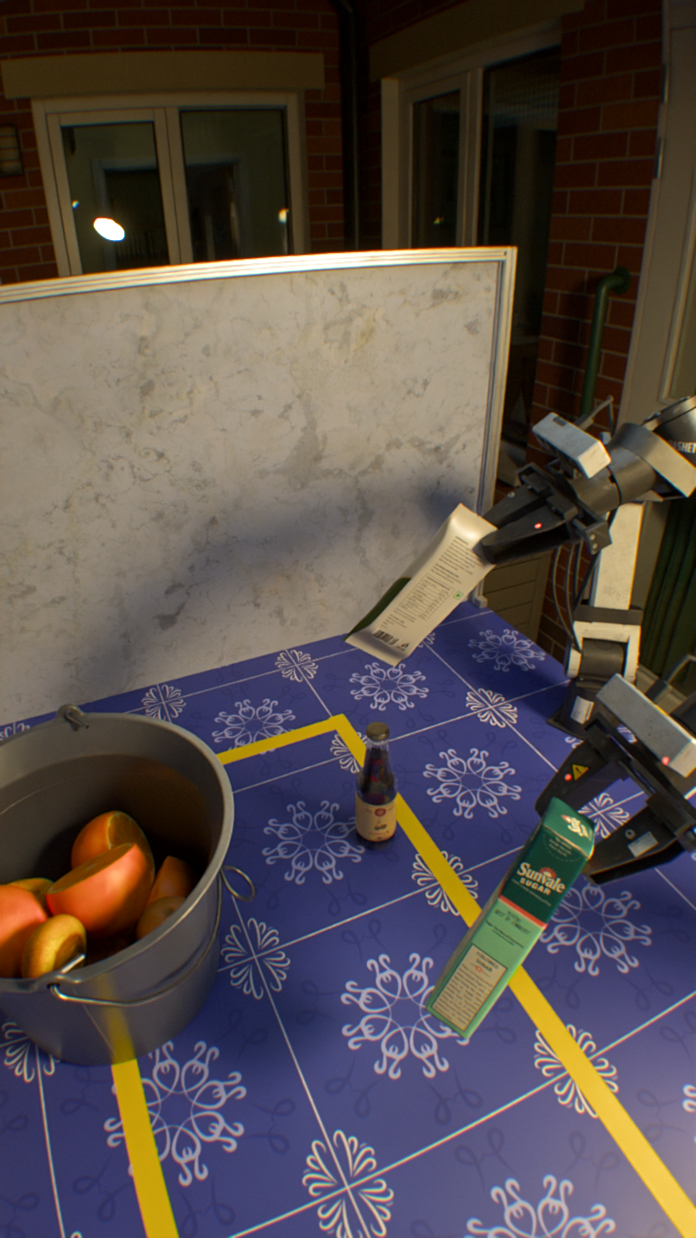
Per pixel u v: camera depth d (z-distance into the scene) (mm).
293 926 725
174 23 2371
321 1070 590
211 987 661
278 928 724
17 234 2569
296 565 1118
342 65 2673
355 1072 587
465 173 2336
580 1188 483
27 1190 499
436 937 704
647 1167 489
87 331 821
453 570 623
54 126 2475
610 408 612
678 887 731
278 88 2636
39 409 844
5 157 2348
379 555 1176
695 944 667
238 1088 578
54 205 2632
